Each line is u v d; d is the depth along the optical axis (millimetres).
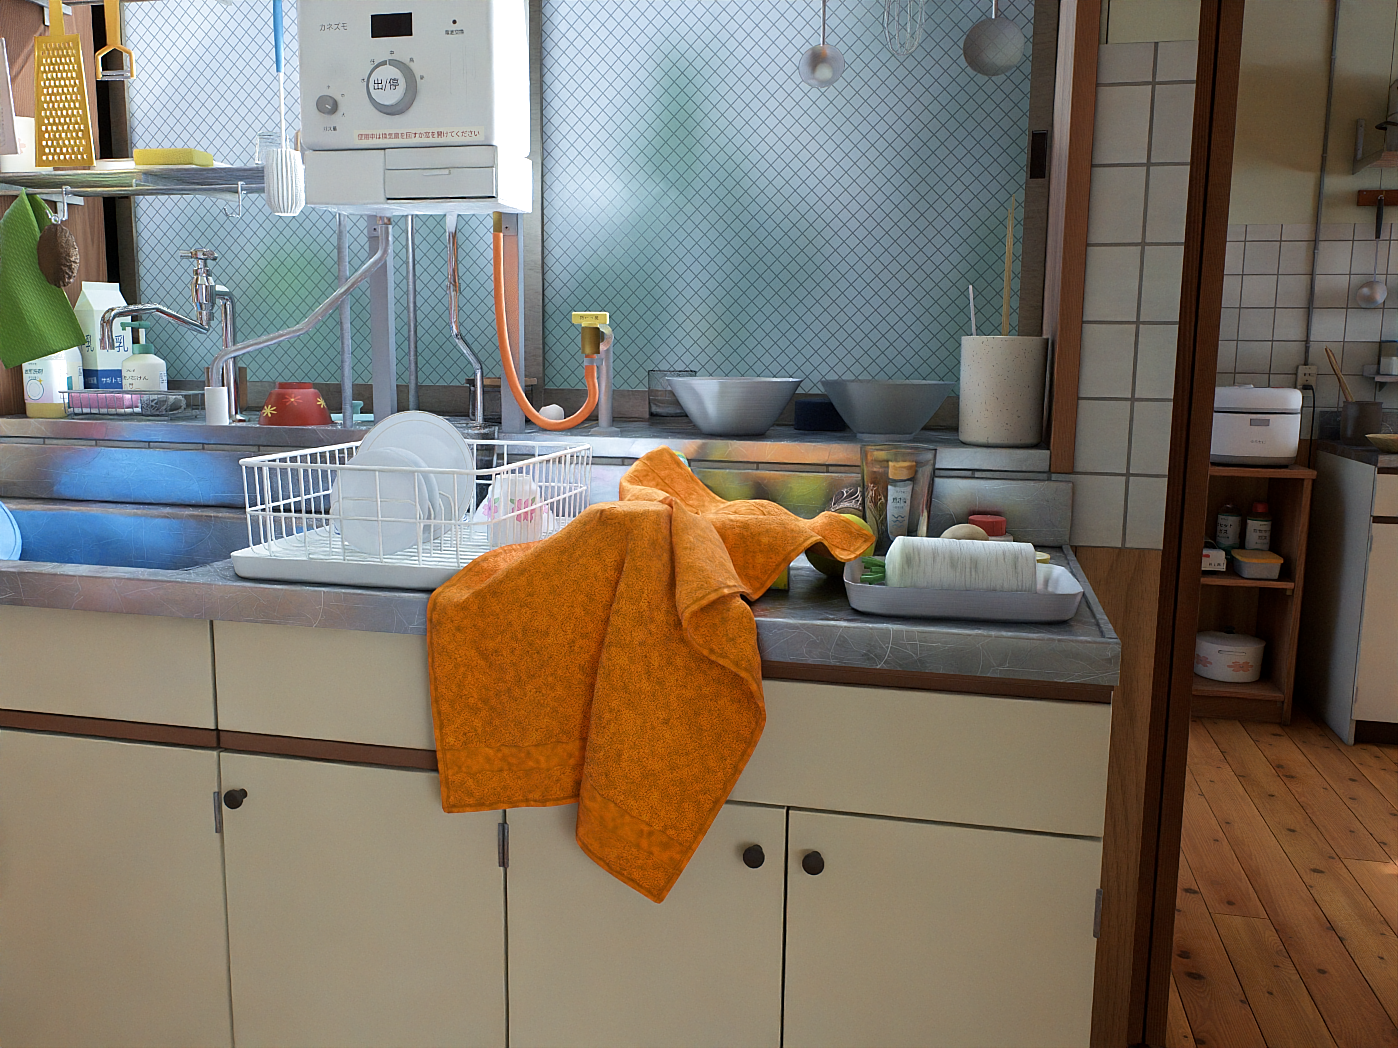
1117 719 1585
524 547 1298
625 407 2038
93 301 2084
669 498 1213
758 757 1143
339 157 1588
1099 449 1542
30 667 1327
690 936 1187
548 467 1702
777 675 1140
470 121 1529
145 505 1849
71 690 1319
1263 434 3245
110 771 1322
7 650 1331
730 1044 1194
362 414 2027
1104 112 1483
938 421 1919
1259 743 3176
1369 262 3463
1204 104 1582
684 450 1667
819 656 1098
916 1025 1145
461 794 1188
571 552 1163
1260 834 2576
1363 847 2515
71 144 1796
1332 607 3345
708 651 1093
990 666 1062
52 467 1898
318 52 1563
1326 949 2082
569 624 1145
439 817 1234
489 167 1538
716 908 1176
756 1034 1185
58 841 1353
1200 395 1634
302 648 1243
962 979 1128
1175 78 1459
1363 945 2098
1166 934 1750
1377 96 3399
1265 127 3476
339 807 1260
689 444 1664
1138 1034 1781
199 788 1298
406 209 1647
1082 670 1044
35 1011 1396
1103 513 1552
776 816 1148
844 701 1116
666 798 1127
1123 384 1524
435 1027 1271
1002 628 1101
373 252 1737
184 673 1281
